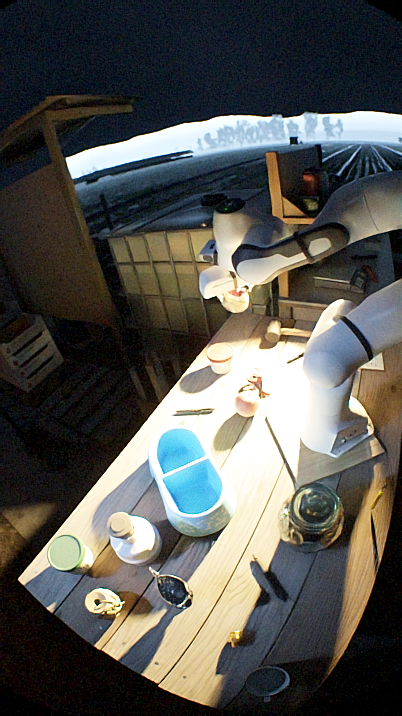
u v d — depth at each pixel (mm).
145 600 547
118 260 1801
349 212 460
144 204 9056
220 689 335
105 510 766
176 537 673
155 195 10188
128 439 1988
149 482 822
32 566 633
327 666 325
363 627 783
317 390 684
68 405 2168
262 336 1280
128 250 1676
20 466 1927
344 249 1773
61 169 1499
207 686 346
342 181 1840
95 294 2100
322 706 391
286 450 806
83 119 1984
